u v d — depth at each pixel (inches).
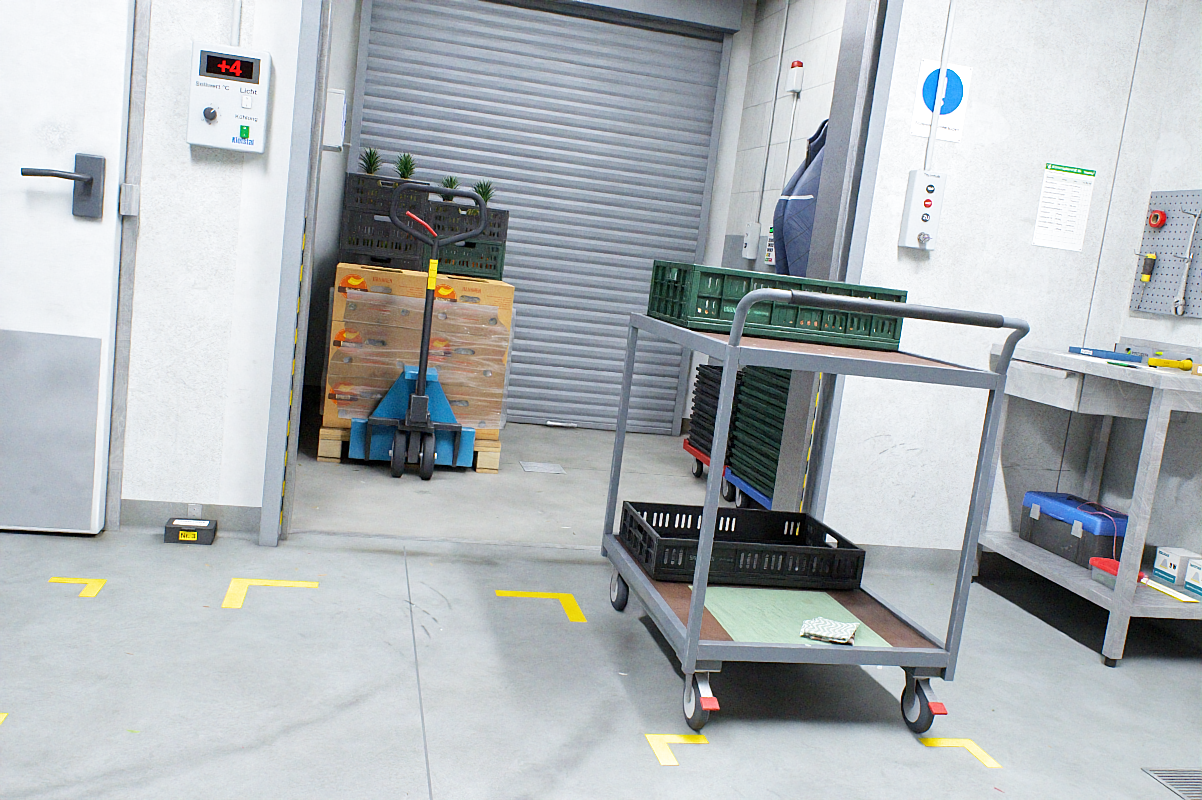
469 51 231.36
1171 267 147.28
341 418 182.95
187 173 125.92
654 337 249.47
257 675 94.73
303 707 89.64
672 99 242.74
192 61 121.61
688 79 243.17
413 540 141.86
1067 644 131.97
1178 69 150.49
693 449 203.84
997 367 94.43
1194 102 146.97
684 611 101.17
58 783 73.68
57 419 123.15
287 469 133.87
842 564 113.96
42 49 116.75
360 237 200.09
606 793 81.57
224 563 123.41
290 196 125.65
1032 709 109.25
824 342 108.99
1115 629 124.41
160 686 90.26
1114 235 154.36
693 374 255.79
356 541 138.28
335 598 116.46
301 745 83.16
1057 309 154.29
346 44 226.78
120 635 99.68
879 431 151.21
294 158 125.06
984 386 94.12
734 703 101.48
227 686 91.82
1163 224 149.49
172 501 131.60
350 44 226.95
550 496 176.55
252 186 127.72
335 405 182.38
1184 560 136.26
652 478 201.28
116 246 122.60
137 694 88.29
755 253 229.72
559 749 87.79
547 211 240.11
